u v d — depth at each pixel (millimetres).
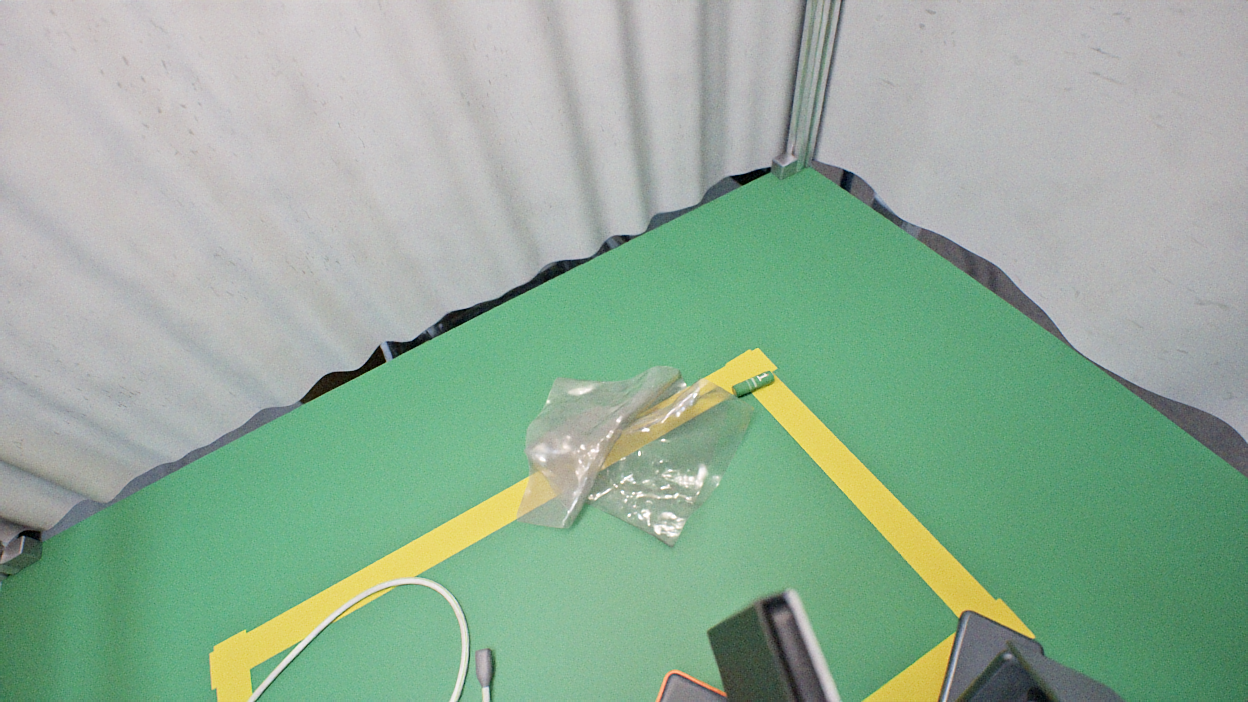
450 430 622
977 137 579
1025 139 539
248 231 512
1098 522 462
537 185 660
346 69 464
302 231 553
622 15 546
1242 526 440
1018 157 555
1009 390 550
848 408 566
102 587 562
